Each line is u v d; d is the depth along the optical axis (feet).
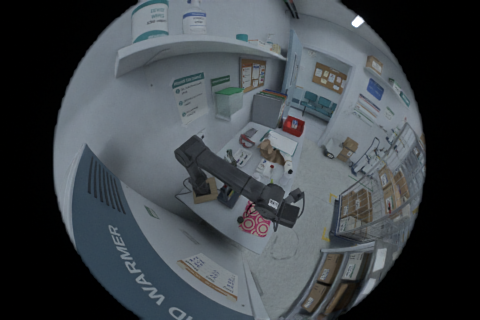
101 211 0.228
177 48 0.519
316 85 8.426
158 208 1.361
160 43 0.288
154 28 0.220
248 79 2.511
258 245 1.479
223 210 1.896
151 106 1.008
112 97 0.491
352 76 2.734
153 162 1.374
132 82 0.623
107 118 0.536
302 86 9.500
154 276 0.215
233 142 3.088
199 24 0.487
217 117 2.208
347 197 3.552
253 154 2.797
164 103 1.155
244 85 2.504
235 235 1.602
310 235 3.595
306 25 2.103
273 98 3.001
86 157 0.264
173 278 0.300
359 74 2.298
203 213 1.840
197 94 1.559
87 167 0.250
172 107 1.298
